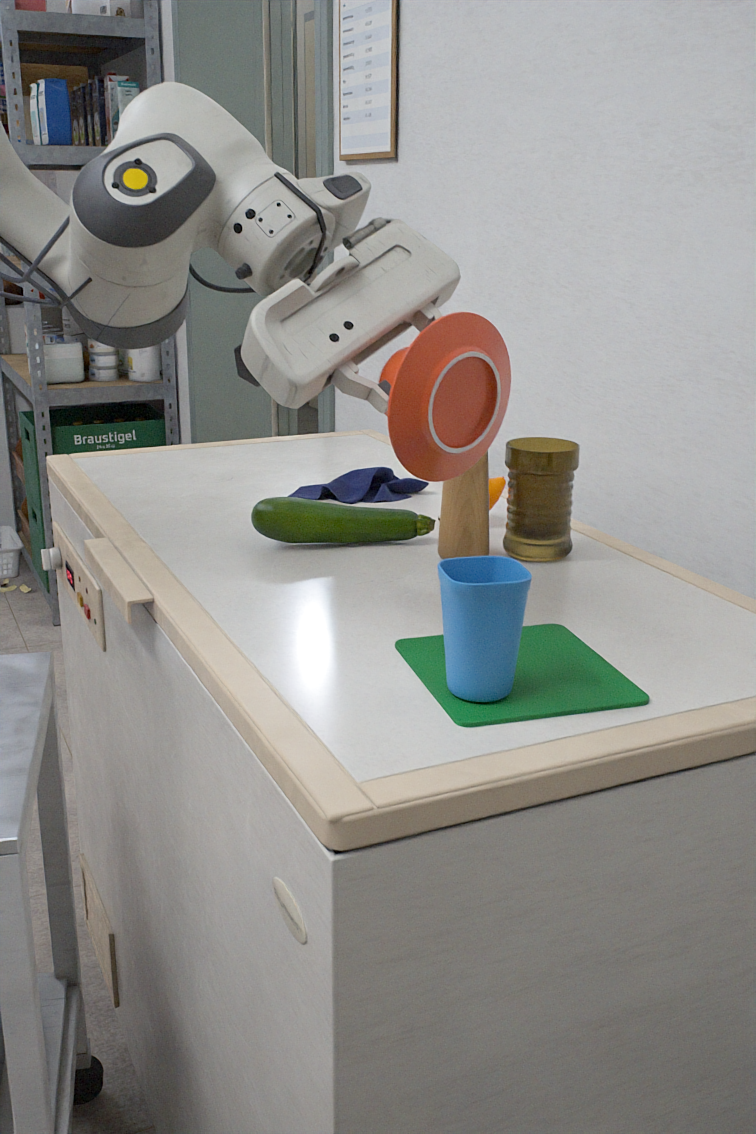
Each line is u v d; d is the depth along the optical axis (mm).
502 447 1650
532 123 1477
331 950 737
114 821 1502
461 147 1652
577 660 936
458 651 839
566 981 836
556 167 1440
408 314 907
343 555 1218
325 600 1082
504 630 830
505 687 852
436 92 1699
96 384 3234
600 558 1214
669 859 844
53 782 1427
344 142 1995
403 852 737
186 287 963
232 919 971
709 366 1226
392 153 1831
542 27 1431
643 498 1360
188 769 1056
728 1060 944
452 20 1631
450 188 1696
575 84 1383
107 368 3280
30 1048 1067
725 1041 935
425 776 754
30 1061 1071
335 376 882
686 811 837
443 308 1763
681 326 1259
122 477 1546
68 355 3215
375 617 1039
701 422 1249
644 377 1330
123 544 1248
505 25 1507
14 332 3845
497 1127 850
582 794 796
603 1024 866
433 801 734
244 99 2944
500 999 813
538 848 786
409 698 872
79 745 1726
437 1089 812
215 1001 1072
